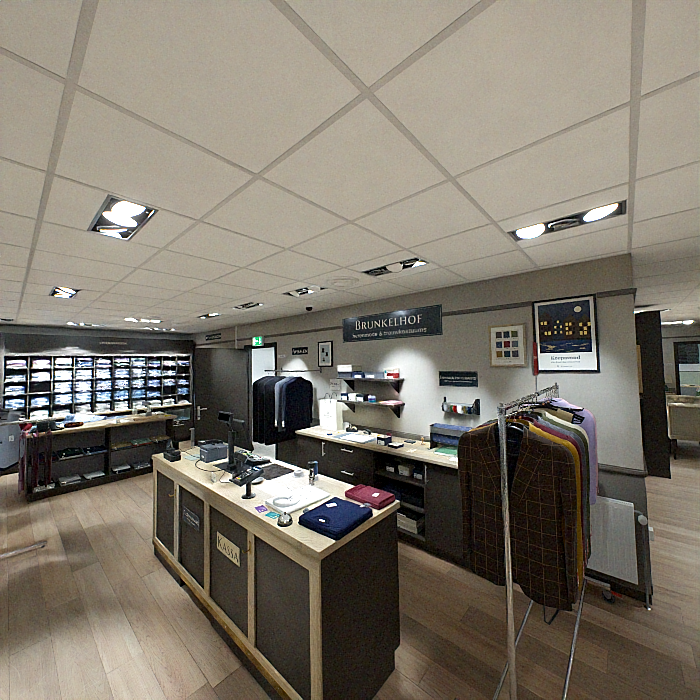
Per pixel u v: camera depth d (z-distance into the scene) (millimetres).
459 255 2371
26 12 698
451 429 3036
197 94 918
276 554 1661
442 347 3386
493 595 2375
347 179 1359
